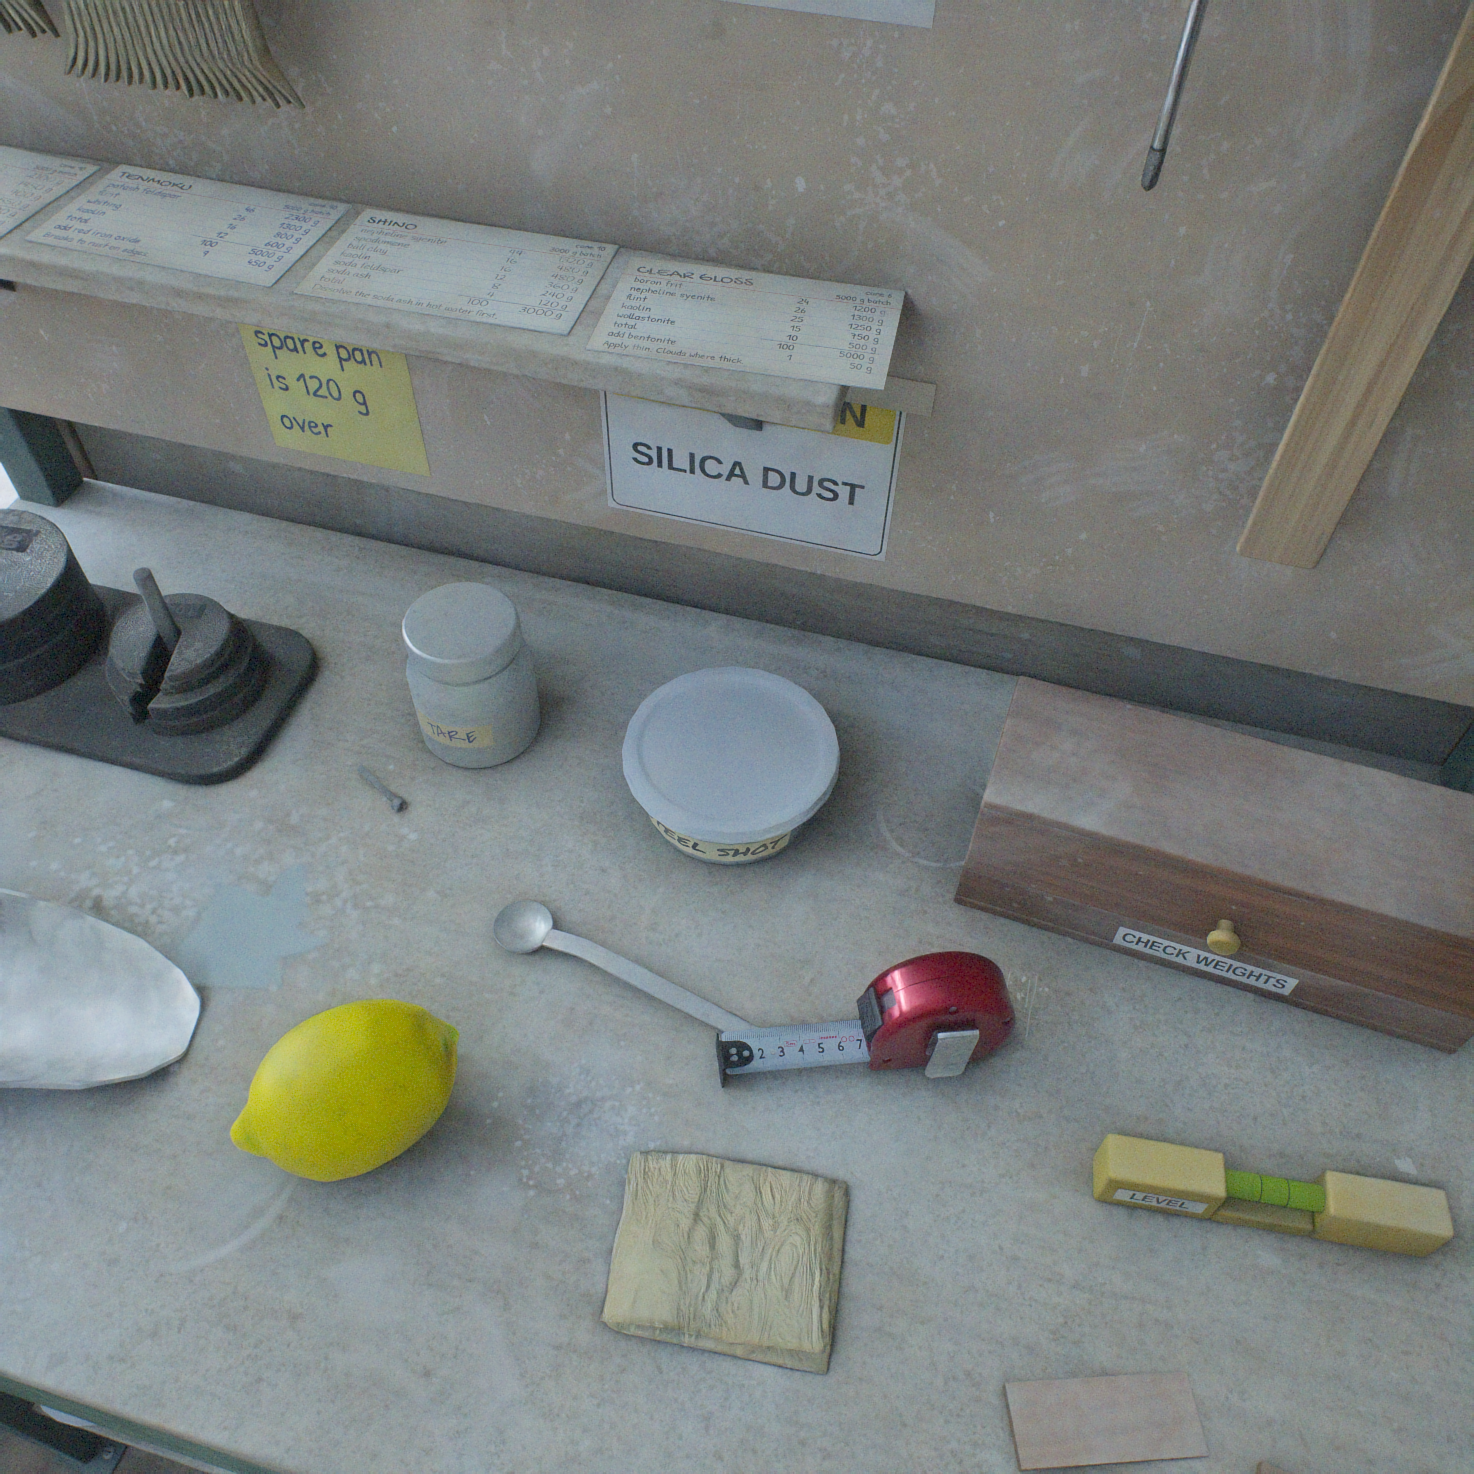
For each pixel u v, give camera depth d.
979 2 0.468
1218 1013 0.646
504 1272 0.558
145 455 0.894
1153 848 0.597
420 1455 0.512
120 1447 1.209
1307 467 0.530
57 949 0.642
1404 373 0.488
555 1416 0.522
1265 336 0.533
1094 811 0.609
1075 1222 0.577
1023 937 0.673
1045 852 0.626
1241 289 0.521
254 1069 0.617
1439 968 0.588
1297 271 0.509
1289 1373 0.538
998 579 0.673
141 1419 0.520
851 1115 0.608
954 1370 0.536
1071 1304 0.554
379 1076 0.546
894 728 0.766
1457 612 0.609
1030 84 0.484
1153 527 0.621
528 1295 0.552
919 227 0.539
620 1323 0.544
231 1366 0.532
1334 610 0.628
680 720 0.705
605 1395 0.527
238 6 0.507
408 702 0.772
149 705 0.714
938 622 0.804
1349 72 0.452
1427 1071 0.628
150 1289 0.551
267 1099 0.544
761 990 0.650
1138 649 0.775
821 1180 0.582
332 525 0.895
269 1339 0.539
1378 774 0.627
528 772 0.739
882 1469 0.512
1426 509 0.573
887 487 0.647
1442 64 0.442
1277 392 0.550
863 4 0.479
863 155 0.522
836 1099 0.613
